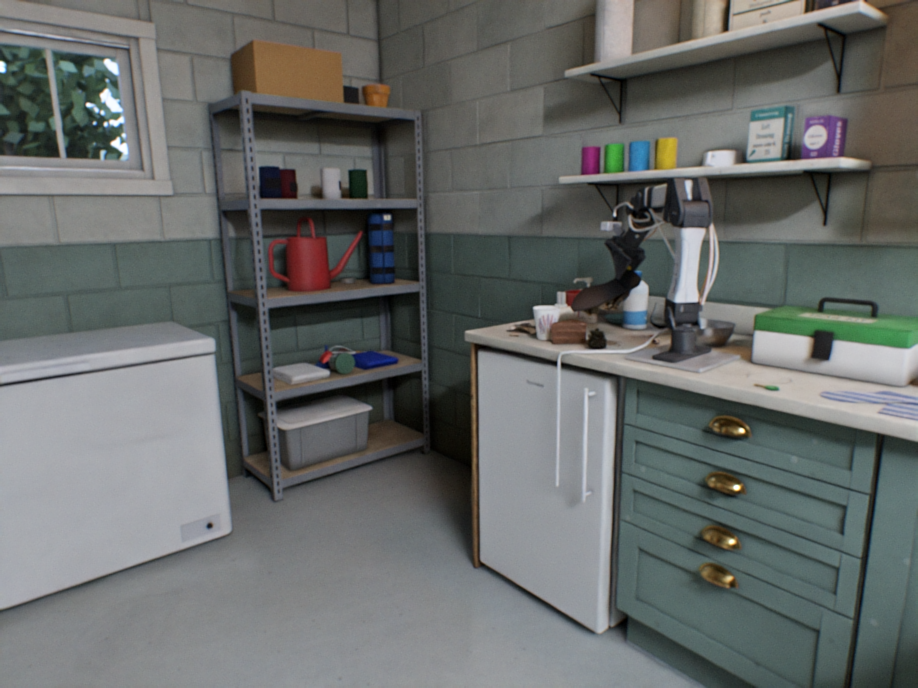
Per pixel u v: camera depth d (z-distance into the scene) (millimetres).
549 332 1943
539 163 2582
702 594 1614
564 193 2503
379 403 3672
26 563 2077
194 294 2900
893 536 1247
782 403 1337
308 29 3064
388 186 3444
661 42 2093
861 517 1287
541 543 2023
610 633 1955
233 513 2782
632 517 1743
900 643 1272
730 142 1964
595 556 1850
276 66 2642
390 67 3272
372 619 2040
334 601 2138
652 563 1723
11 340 2373
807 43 1758
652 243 2229
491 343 2031
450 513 2752
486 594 2164
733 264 2014
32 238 2470
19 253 2450
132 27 2570
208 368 2369
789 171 1710
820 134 1602
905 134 1615
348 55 3216
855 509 1294
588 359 1730
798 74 1787
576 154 2430
